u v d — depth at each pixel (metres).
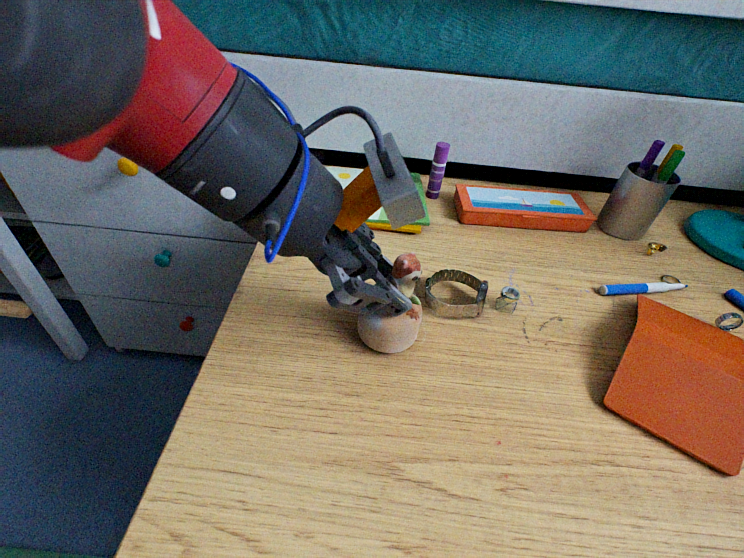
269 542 0.276
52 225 0.813
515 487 0.315
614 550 0.287
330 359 0.393
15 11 0.086
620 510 0.308
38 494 0.864
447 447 0.335
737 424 0.345
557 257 0.547
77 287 0.939
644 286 0.494
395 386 0.376
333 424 0.343
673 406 0.359
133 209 0.770
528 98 0.579
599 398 0.382
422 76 0.569
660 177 0.538
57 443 0.947
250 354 0.391
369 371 0.386
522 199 0.604
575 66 0.563
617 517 0.304
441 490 0.309
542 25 0.533
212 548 0.271
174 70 0.193
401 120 0.614
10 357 1.111
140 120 0.196
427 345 0.415
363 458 0.323
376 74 0.572
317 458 0.321
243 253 0.826
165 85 0.192
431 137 0.629
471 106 0.592
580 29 0.533
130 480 0.898
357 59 0.582
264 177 0.238
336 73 0.575
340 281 0.282
